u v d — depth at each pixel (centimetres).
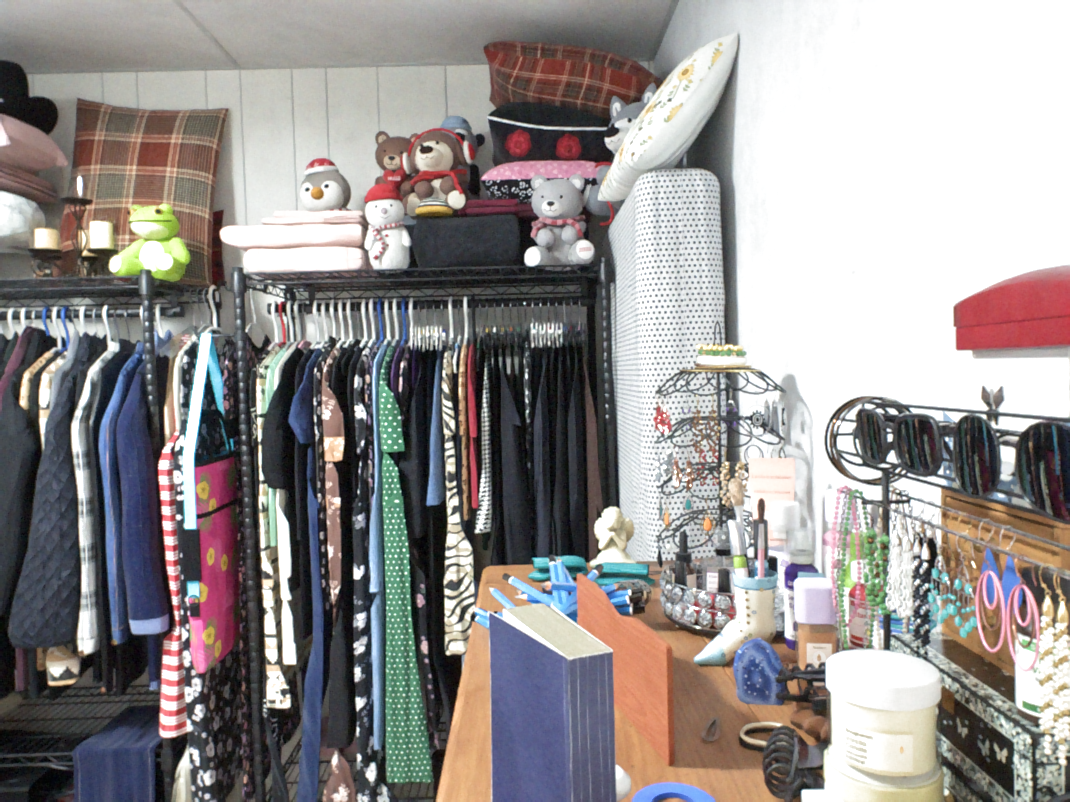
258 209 244.1
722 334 156.7
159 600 190.4
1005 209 70.1
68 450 189.4
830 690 55.4
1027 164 66.9
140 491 186.8
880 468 67.7
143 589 188.0
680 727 77.6
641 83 206.4
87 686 248.9
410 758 196.1
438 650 207.9
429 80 243.5
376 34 220.7
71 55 229.1
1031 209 66.5
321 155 243.8
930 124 82.3
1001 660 59.1
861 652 58.3
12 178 209.9
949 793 58.4
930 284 83.3
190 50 227.9
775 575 93.2
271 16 207.9
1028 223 67.0
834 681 54.8
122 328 244.7
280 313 215.7
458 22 214.6
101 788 199.8
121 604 191.8
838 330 107.8
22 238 210.1
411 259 217.1
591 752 47.0
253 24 212.3
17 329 244.2
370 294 245.8
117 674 201.6
